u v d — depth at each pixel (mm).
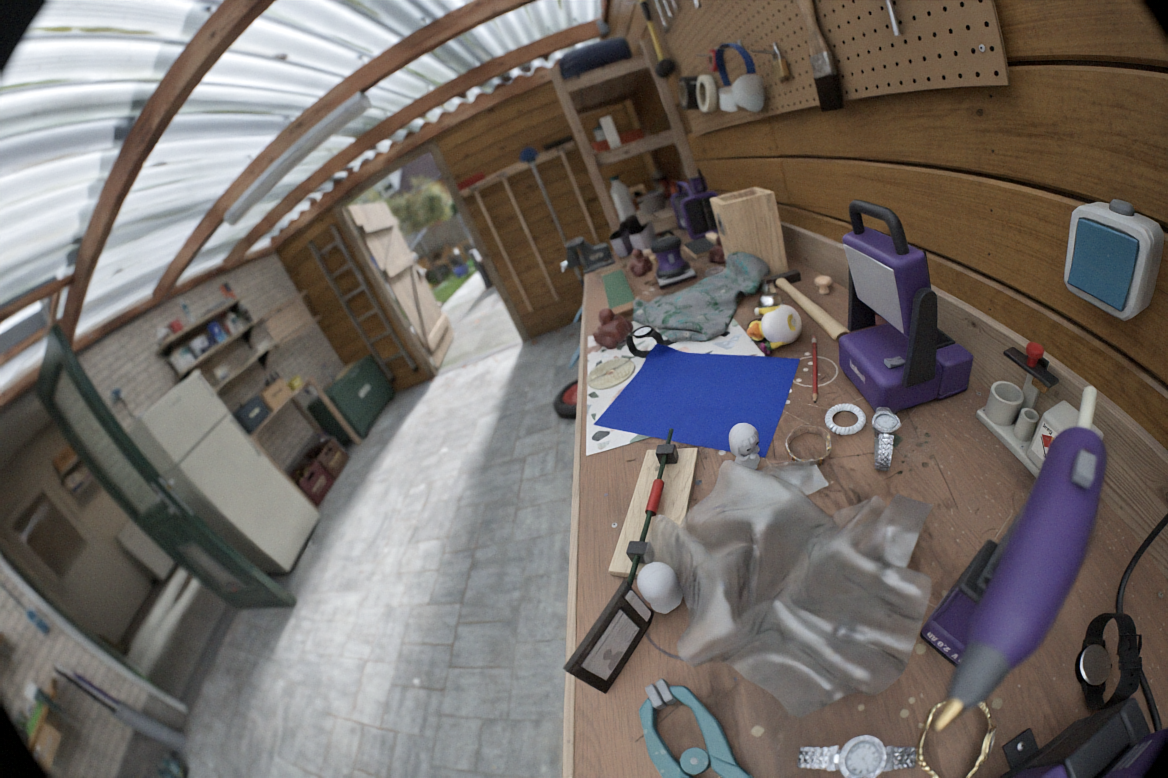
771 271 827
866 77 333
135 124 461
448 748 875
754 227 773
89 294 901
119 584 1961
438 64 1625
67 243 529
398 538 1905
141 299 1512
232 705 1056
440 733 928
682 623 303
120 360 1329
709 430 500
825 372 500
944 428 334
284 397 2512
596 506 465
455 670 1145
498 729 916
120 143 468
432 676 1138
